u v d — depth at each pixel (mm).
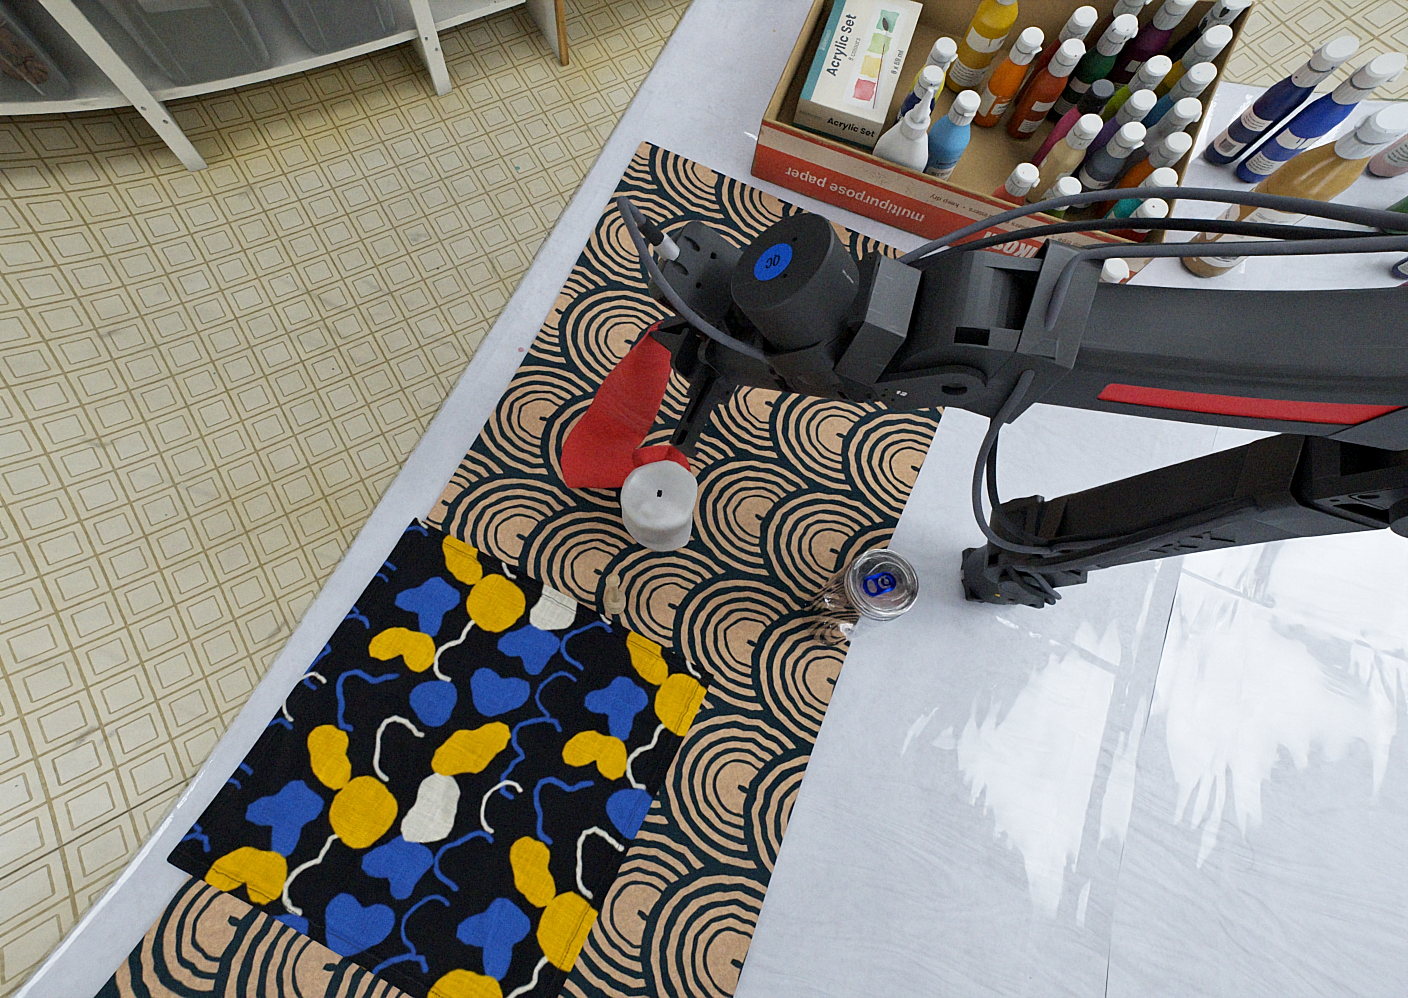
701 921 631
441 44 1878
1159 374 362
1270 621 758
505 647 689
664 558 729
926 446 790
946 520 768
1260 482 453
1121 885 669
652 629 705
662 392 659
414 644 684
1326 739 726
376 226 1700
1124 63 913
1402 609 771
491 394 777
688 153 897
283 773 643
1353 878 691
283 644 1393
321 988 600
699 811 657
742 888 641
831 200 879
